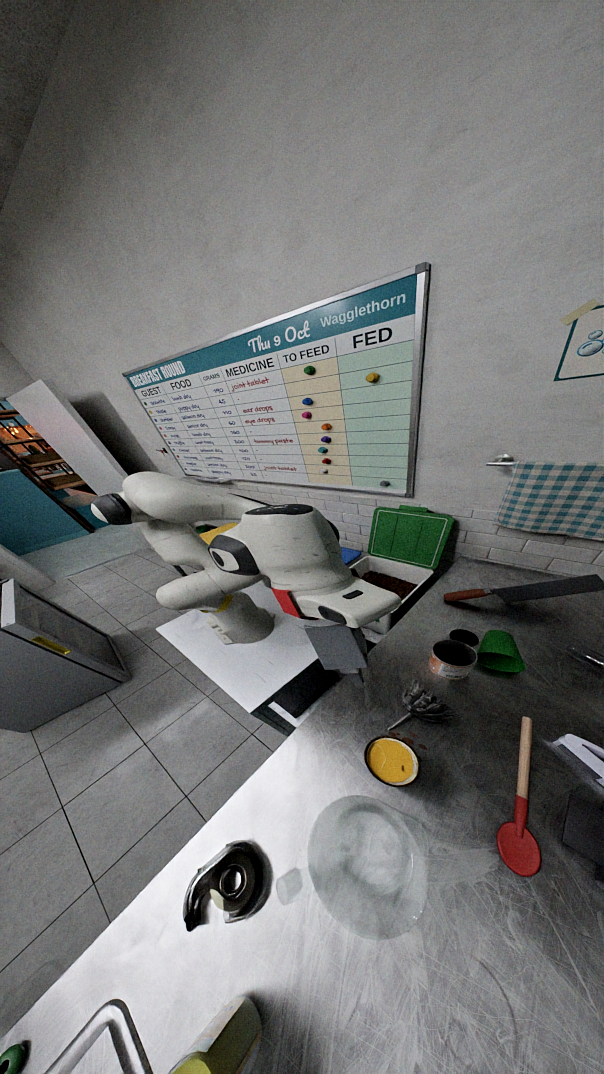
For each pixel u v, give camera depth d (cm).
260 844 40.8
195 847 41.3
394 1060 26.7
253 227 65.2
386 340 66.1
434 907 34.2
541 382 58.1
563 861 36.3
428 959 31.2
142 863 87.7
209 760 111.7
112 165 71.6
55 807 103.3
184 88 54.9
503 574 90.6
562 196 42.1
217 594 67.4
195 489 48.5
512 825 39.2
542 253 46.7
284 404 95.0
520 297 51.4
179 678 148.3
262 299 75.7
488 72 38.5
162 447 166.3
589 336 50.3
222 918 35.3
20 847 94.3
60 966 72.5
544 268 47.7
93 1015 30.4
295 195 57.5
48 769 115.3
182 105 56.8
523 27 35.3
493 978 29.8
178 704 134.9
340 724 54.6
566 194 41.8
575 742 45.5
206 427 127.3
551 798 41.8
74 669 127.3
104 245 89.4
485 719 52.5
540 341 54.0
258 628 83.5
